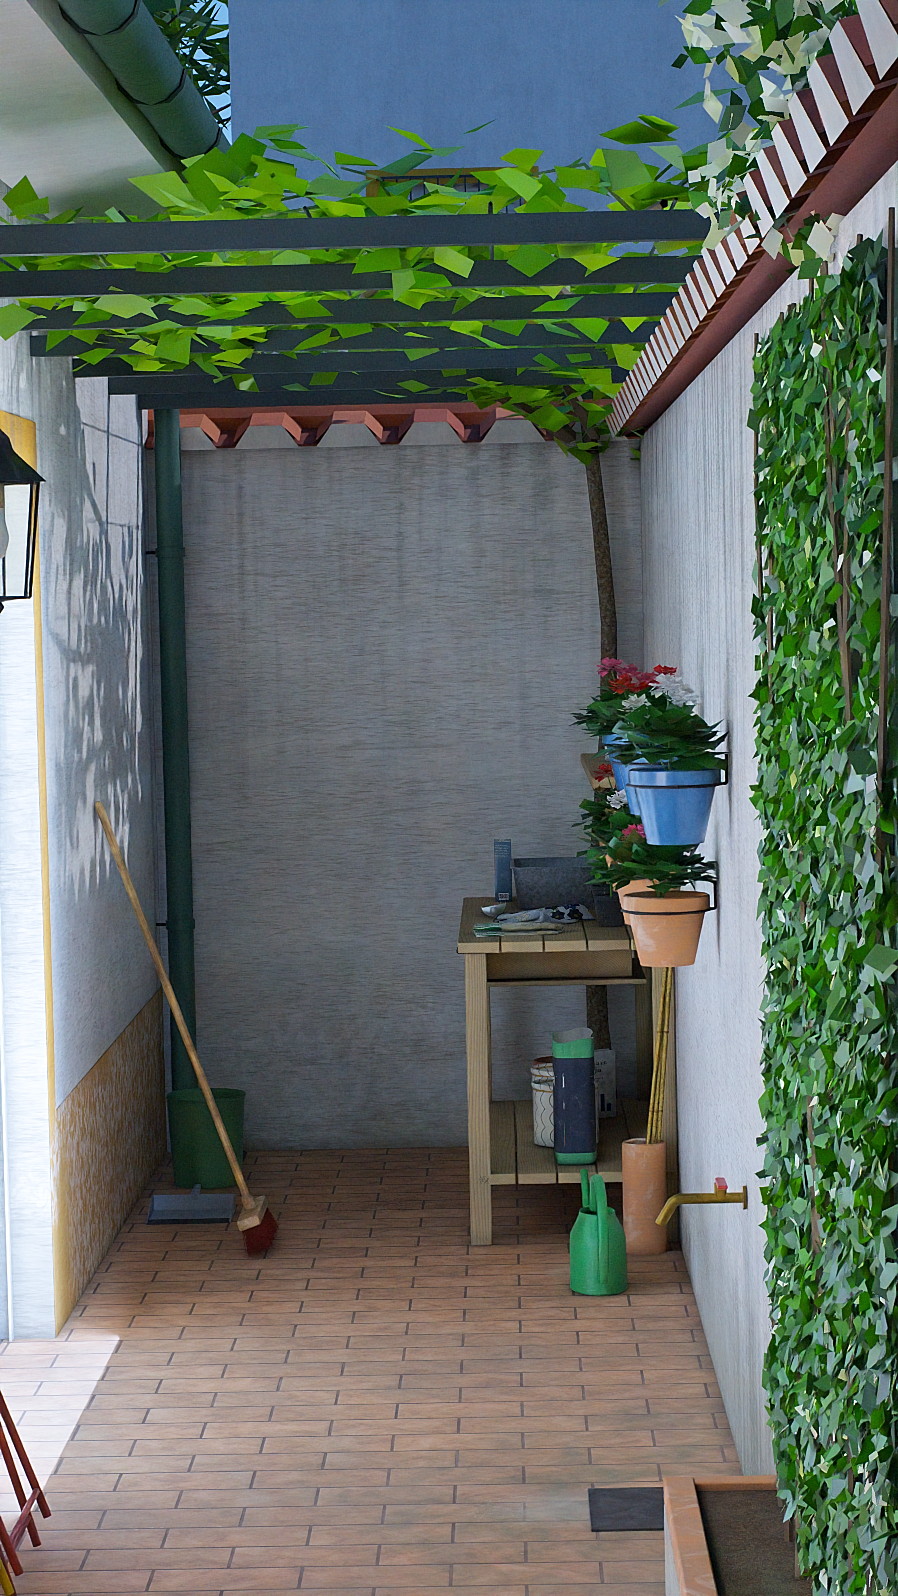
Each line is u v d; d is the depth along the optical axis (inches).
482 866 433.80
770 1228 210.31
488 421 429.68
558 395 421.30
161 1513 264.96
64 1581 247.23
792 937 189.16
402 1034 435.28
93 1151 360.22
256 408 433.25
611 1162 375.39
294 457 430.77
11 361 312.64
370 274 260.39
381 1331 328.27
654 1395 299.96
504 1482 271.91
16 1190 327.66
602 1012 426.94
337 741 432.99
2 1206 327.77
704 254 212.95
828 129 140.59
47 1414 297.87
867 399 147.13
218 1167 408.80
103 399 384.88
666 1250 364.34
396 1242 372.86
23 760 325.02
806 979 179.99
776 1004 202.68
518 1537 256.08
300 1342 324.24
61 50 248.20
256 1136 436.32
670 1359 313.74
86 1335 329.37
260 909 434.46
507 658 432.09
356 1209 393.27
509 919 382.67
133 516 413.74
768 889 207.10
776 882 203.63
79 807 355.49
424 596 431.70
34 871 325.69
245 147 262.13
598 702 337.19
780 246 183.75
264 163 260.79
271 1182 412.51
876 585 146.13
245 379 365.99
